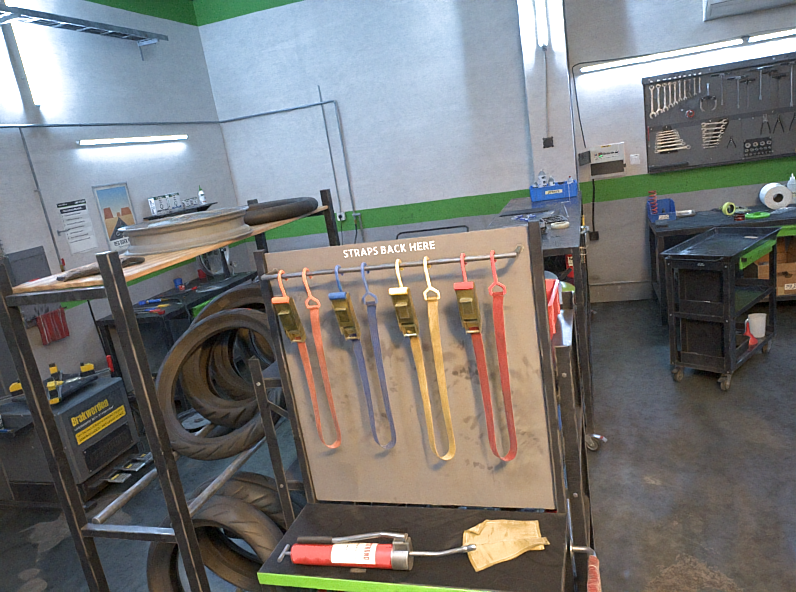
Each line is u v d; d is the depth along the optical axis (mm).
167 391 2393
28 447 3721
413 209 6483
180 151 6149
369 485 1714
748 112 5342
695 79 5387
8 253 4266
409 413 1611
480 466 1596
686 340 4117
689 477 3103
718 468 3139
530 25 5279
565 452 1550
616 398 4075
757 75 5247
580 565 1631
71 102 4884
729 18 5206
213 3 6463
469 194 6268
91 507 3716
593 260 6102
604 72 5595
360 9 6052
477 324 1425
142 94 5678
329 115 6451
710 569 2479
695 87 5404
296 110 6539
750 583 2378
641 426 3669
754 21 5162
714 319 3852
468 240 1432
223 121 6775
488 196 6218
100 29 5029
